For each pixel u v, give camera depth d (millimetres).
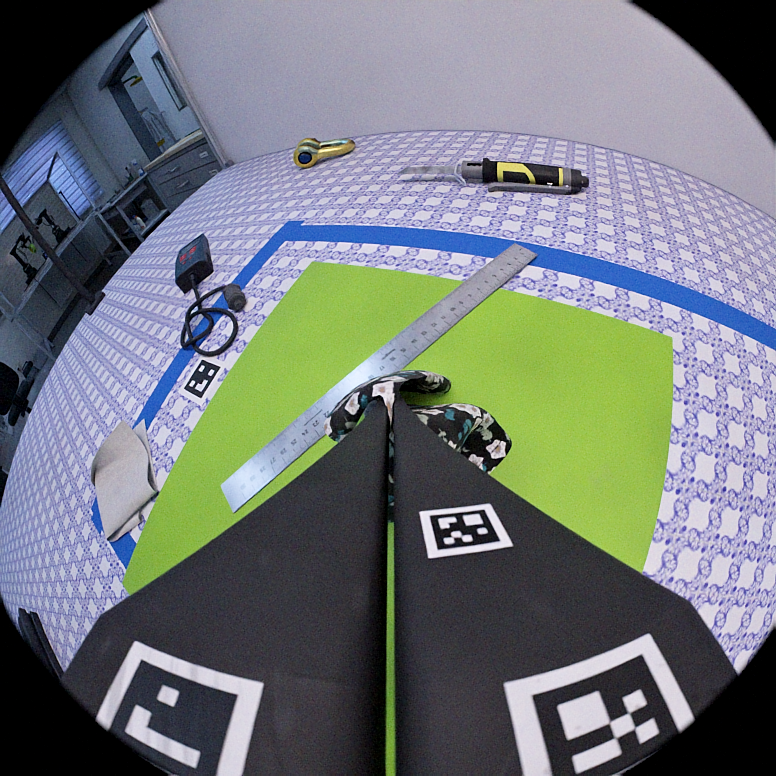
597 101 306
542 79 321
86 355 419
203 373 291
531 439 189
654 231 256
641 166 329
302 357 265
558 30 226
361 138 548
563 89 319
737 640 72
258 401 253
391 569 170
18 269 1885
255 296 331
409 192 371
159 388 301
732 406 155
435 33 310
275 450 225
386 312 268
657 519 144
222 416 255
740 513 120
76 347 461
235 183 603
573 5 170
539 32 244
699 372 177
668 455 160
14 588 201
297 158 488
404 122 500
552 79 312
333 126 556
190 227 534
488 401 209
